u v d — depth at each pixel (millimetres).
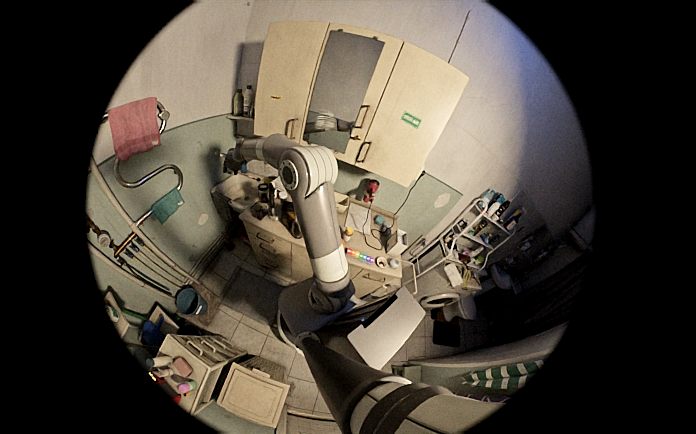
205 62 376
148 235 431
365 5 314
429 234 1310
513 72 270
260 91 487
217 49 377
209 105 610
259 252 1108
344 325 292
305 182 234
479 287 933
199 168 775
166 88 264
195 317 690
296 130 599
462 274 992
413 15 301
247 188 1268
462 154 773
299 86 463
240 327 855
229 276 1152
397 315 246
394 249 883
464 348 1035
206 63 387
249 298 1082
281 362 757
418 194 1070
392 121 495
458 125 667
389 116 485
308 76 431
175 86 307
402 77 373
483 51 293
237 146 410
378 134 544
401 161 594
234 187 1213
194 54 277
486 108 520
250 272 1273
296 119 548
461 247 1243
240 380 329
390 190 1110
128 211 277
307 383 668
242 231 1426
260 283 1234
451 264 974
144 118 210
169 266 586
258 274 1300
